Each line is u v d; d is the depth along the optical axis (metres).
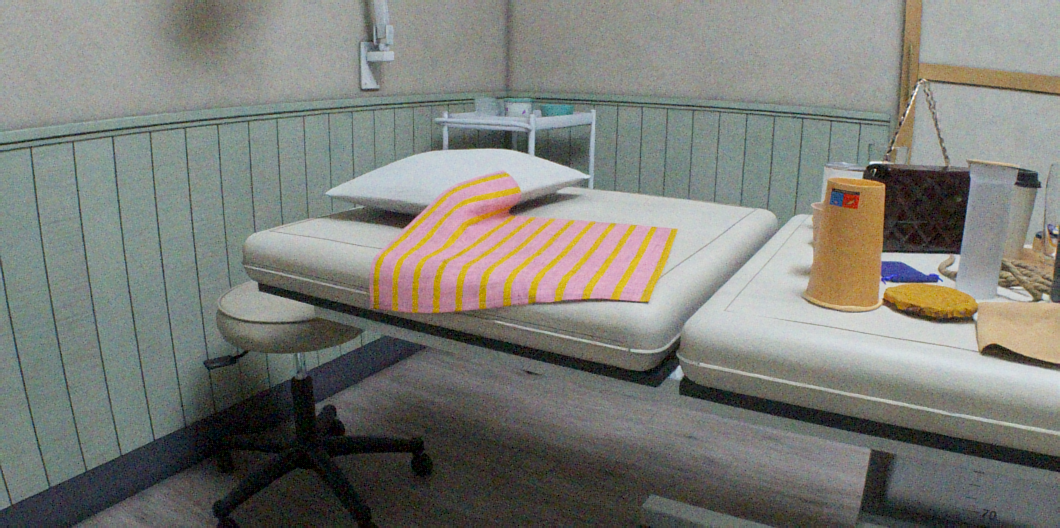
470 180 1.095
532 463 1.786
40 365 1.324
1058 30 1.694
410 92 2.261
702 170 2.419
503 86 2.731
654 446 1.867
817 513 1.536
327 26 1.904
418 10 2.226
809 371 0.667
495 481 1.703
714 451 1.833
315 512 1.552
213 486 1.628
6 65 1.176
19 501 1.299
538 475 1.731
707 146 2.390
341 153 2.027
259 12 1.694
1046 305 0.624
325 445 1.616
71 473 1.407
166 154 1.529
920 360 0.618
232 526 1.409
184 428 1.678
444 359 2.440
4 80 1.179
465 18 2.450
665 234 1.073
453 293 0.875
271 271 1.048
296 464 1.565
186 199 1.597
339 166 2.028
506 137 2.797
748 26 2.226
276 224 1.856
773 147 2.272
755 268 0.905
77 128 1.318
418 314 0.916
